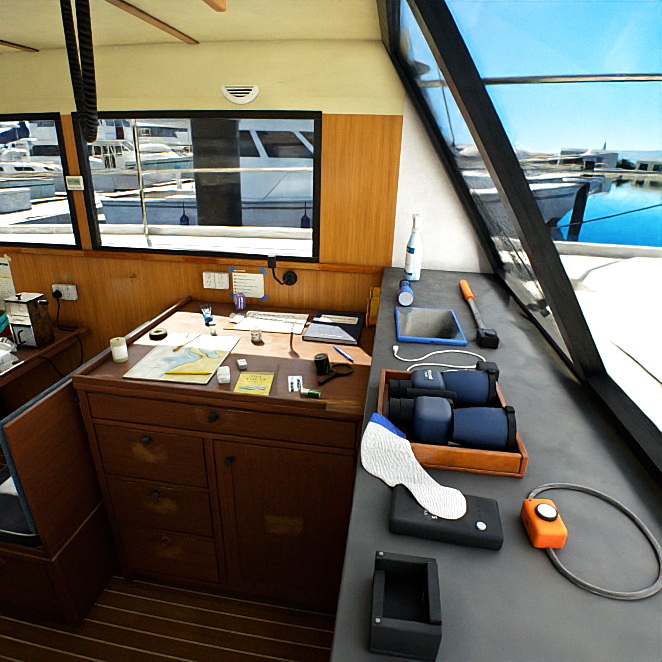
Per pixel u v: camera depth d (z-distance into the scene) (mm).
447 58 696
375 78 1577
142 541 1555
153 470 1408
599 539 535
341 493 1323
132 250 2008
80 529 1473
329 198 1794
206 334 1677
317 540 1418
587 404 844
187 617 1543
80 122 525
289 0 1120
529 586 474
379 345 1086
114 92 1744
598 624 431
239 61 1598
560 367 996
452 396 737
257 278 1973
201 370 1388
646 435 672
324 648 1459
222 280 1970
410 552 516
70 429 1395
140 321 2152
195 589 1650
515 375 954
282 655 1432
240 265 1948
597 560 505
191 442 1338
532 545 527
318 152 1727
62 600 1427
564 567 497
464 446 700
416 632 383
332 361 1490
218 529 1467
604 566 497
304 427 1253
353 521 559
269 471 1335
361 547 521
